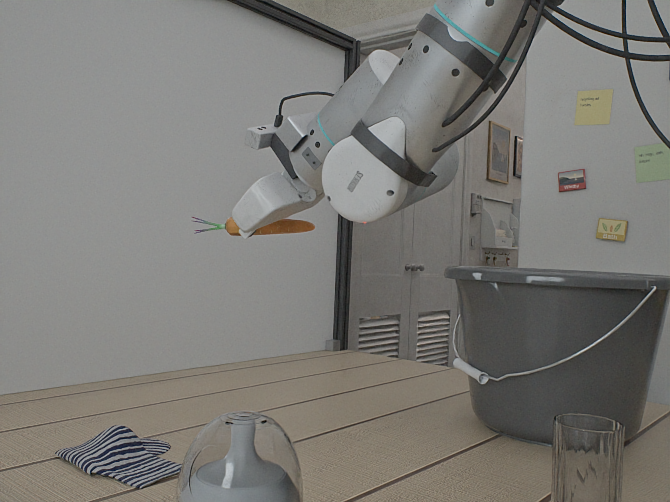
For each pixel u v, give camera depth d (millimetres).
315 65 1569
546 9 592
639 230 1312
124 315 1186
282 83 1484
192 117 1290
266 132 896
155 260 1234
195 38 1290
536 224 1455
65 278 1096
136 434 842
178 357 1282
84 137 1115
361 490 678
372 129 670
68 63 1088
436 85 628
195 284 1309
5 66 1009
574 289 812
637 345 836
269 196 853
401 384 1240
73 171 1101
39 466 708
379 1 2554
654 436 941
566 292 815
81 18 1103
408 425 944
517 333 852
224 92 1352
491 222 3945
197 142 1302
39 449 765
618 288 790
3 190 1013
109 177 1154
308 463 756
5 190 1015
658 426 1001
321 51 1585
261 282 1452
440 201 3624
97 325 1145
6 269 1020
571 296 814
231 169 1373
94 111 1127
